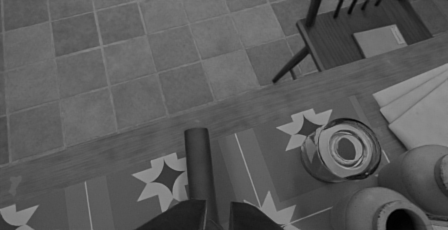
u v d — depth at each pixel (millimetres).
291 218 304
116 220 299
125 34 1264
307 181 318
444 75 370
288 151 330
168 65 1212
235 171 320
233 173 319
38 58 1209
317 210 307
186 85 1181
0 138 1080
